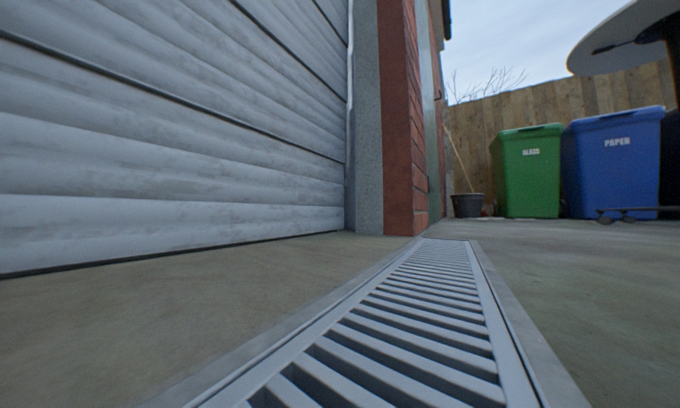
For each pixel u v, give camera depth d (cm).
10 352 8.0
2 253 16.0
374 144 61.4
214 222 33.3
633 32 82.8
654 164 113.0
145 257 25.1
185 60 28.7
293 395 7.0
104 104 21.9
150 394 6.6
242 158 38.3
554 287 16.2
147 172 25.6
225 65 34.2
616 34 84.7
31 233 17.5
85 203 20.6
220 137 34.5
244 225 38.3
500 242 41.3
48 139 18.3
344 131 72.5
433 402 6.6
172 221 27.9
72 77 19.7
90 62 20.3
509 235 53.0
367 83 64.0
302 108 52.5
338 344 10.0
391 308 14.1
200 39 30.5
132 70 23.5
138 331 10.2
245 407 6.4
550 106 185.6
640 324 10.3
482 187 220.8
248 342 9.7
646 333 9.5
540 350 8.7
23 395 6.2
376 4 63.3
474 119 227.7
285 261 26.9
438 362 9.2
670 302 12.6
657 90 143.0
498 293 15.3
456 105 240.4
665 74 140.7
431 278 20.1
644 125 115.0
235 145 36.9
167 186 27.4
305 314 12.8
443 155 225.7
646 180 115.4
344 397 7.0
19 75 16.9
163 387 6.9
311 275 21.2
